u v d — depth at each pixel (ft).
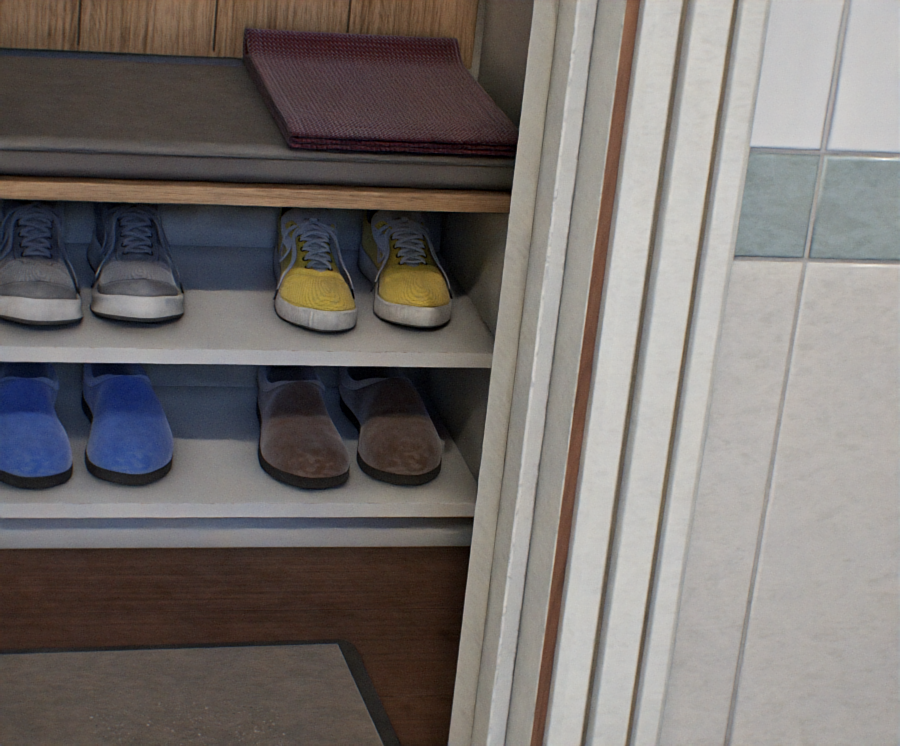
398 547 9.398
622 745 4.781
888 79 4.439
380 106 9.020
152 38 9.543
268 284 9.541
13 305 8.760
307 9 9.639
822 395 4.656
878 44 4.409
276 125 8.856
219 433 9.676
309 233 9.324
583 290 4.486
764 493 4.707
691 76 4.293
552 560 4.658
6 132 8.428
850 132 4.462
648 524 4.609
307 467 9.219
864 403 4.683
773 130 4.426
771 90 4.396
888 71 4.433
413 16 9.747
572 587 4.643
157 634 8.544
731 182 4.386
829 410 4.671
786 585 4.796
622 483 4.590
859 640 4.882
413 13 9.743
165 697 8.080
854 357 4.641
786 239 4.513
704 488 4.671
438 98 9.210
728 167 4.373
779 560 4.771
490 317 9.327
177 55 9.592
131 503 8.991
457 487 9.428
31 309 8.732
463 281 9.733
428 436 9.461
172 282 9.064
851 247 4.550
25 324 8.872
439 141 8.718
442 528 9.416
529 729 4.795
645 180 4.355
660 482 4.581
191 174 8.572
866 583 4.836
